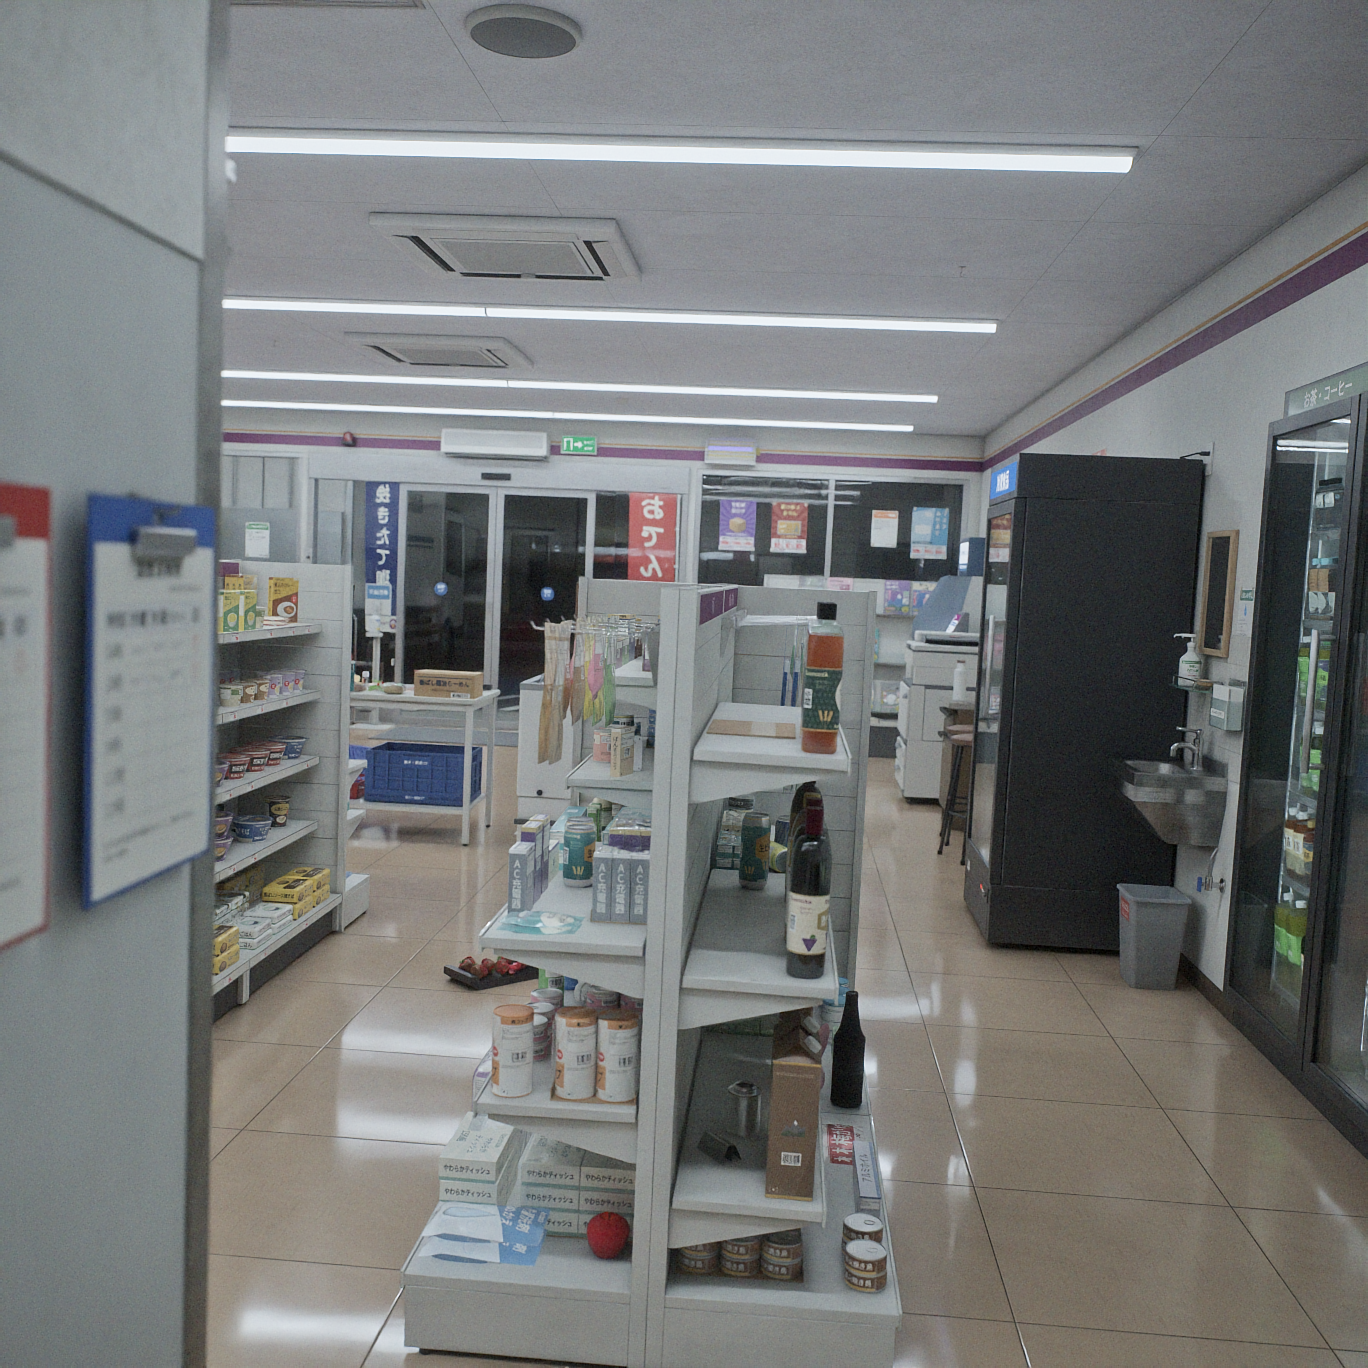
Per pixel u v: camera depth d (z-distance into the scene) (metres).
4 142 0.925
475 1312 2.457
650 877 2.367
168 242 1.171
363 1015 4.295
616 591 4.158
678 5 3.028
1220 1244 3.034
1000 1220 3.101
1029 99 3.510
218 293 1.275
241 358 8.832
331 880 5.238
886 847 7.407
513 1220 2.523
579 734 4.184
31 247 0.971
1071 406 7.856
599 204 4.709
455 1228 2.501
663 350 7.744
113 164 1.071
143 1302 1.237
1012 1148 3.503
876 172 4.195
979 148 3.886
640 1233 2.421
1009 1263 2.905
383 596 11.672
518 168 4.326
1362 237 3.863
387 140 4.043
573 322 6.992
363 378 9.303
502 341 7.540
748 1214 2.406
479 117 3.849
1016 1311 2.714
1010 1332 2.636
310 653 5.172
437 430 11.728
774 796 4.171
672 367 8.370
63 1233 1.088
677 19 3.105
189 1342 1.334
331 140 4.059
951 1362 2.525
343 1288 2.685
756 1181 2.499
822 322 6.514
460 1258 2.505
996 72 3.336
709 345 7.504
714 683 3.058
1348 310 3.940
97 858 1.066
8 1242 1.008
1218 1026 4.577
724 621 3.232
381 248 5.526
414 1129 3.451
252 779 4.573
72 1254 1.104
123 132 1.084
